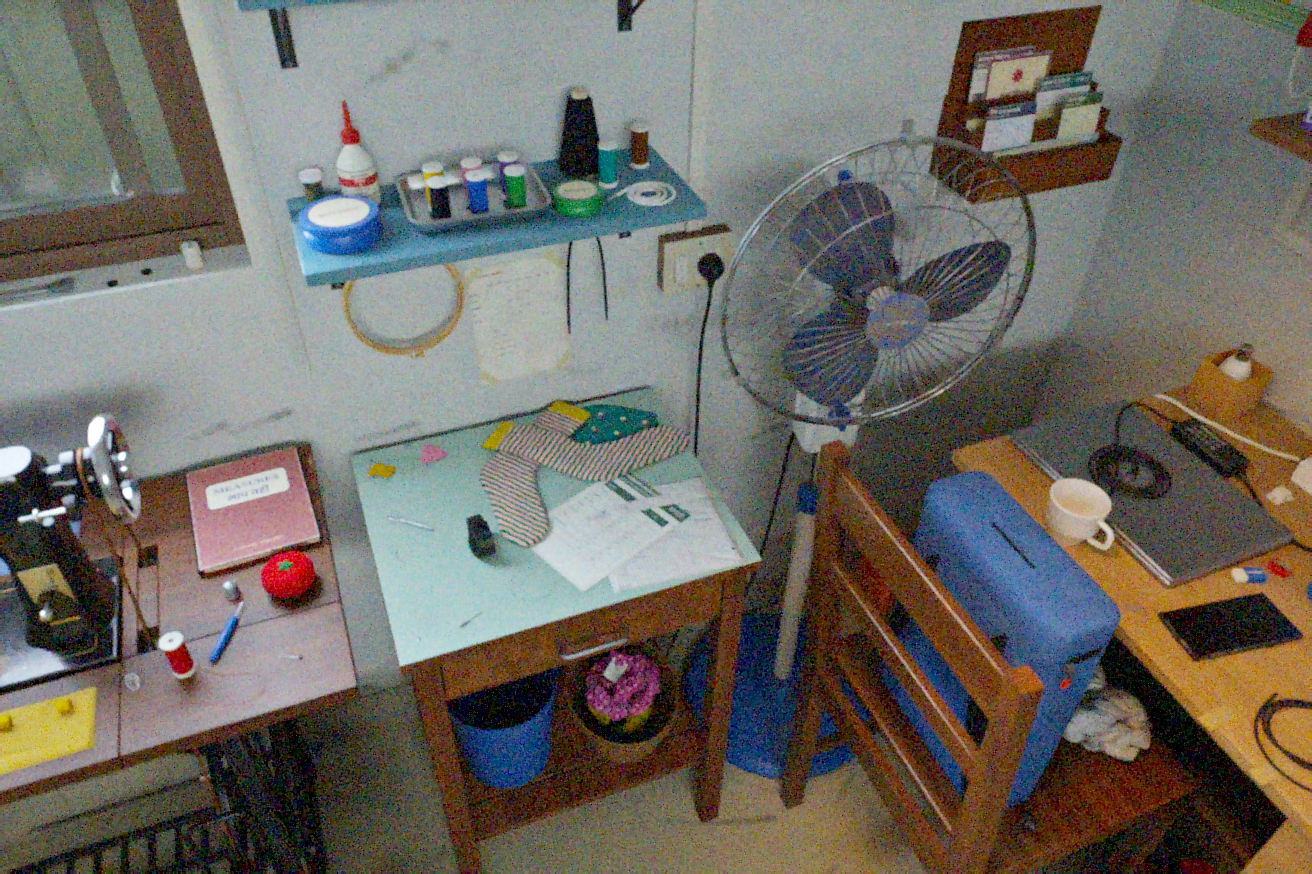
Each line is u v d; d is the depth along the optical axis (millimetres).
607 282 1495
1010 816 1345
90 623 1157
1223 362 1546
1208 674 1169
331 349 1388
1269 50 1460
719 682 1522
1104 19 1542
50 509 1067
